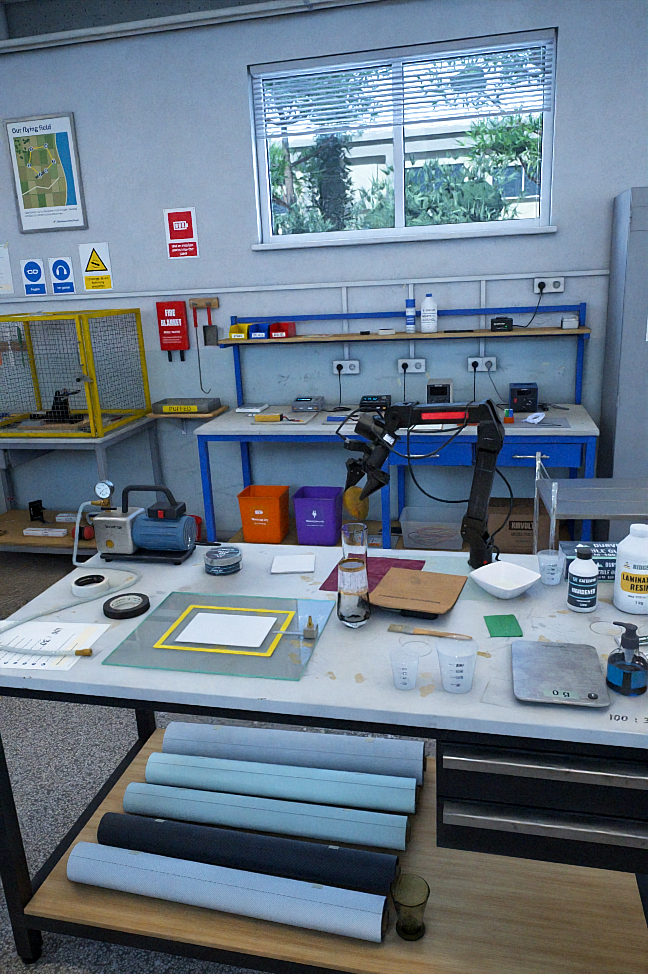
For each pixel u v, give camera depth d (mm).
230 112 3906
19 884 1733
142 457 4636
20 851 1735
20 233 4373
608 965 1533
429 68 3659
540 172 3739
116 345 4453
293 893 1645
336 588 1837
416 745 2087
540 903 1691
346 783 2001
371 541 3972
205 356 4340
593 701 1281
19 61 4088
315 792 2008
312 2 3468
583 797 1309
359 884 1729
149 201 4147
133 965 1783
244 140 3931
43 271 4419
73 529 4199
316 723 1396
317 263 4030
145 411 4377
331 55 3729
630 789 1283
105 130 4088
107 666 1517
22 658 1567
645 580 1596
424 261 3897
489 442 1791
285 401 4306
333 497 4075
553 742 1291
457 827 1390
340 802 1999
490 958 1562
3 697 2993
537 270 3781
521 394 3709
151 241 4213
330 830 1874
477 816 1335
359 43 3666
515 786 1335
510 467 4111
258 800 1956
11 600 3932
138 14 3858
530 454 3381
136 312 4245
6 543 4270
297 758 2115
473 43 3560
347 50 3688
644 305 3242
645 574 1592
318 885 1666
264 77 3854
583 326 3733
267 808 1929
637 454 3434
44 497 4897
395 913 1683
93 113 4076
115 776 2226
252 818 1924
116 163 4128
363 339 3814
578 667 1391
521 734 1268
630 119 3492
